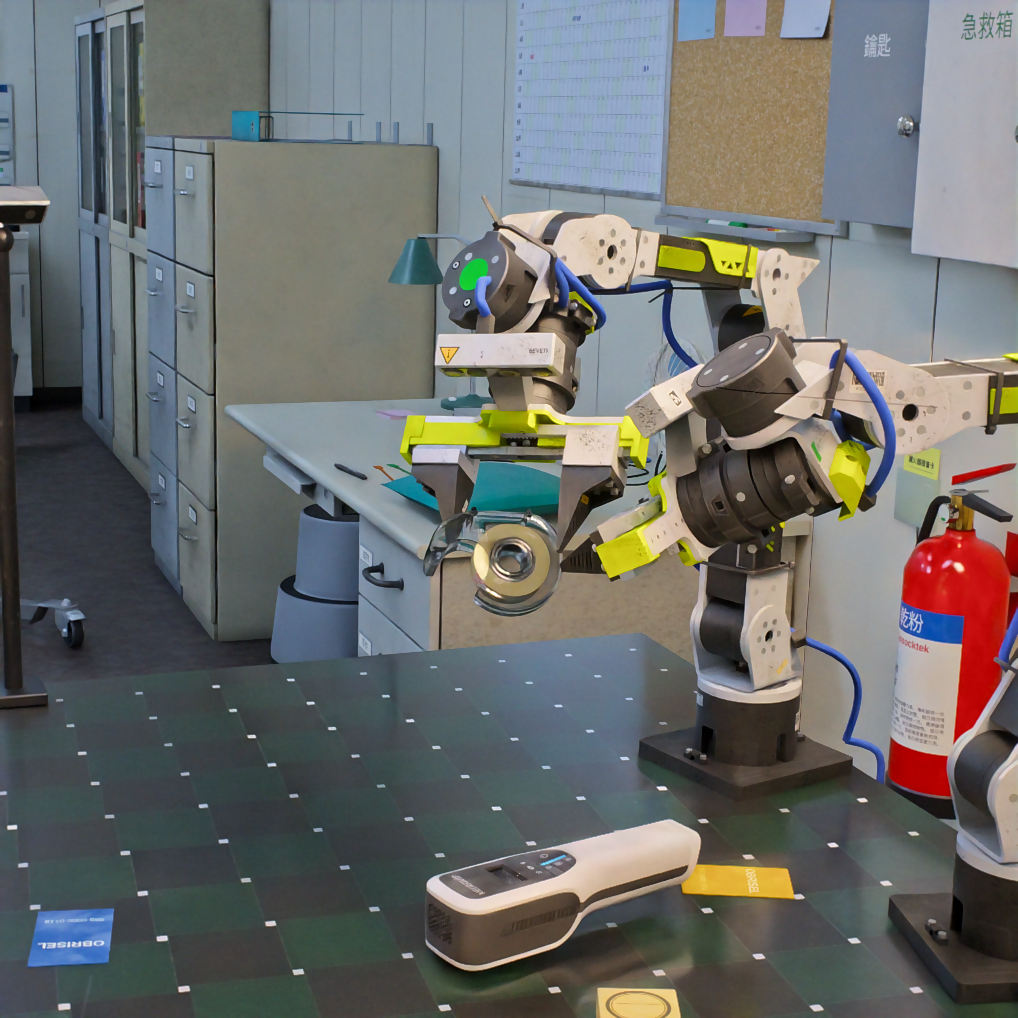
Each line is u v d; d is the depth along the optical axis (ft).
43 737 5.395
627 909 4.324
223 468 15.185
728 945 4.147
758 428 3.613
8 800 4.893
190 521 16.089
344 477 10.582
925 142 7.821
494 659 6.320
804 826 4.875
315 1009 3.792
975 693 7.888
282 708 5.728
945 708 7.900
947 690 7.881
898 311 8.893
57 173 27.307
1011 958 3.993
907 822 4.924
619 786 5.133
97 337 25.048
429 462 4.277
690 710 5.825
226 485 15.226
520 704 5.837
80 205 25.904
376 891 4.385
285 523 15.491
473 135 14.489
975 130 7.479
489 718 5.690
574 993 3.896
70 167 27.359
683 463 3.825
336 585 14.516
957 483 7.913
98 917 4.188
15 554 5.628
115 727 5.503
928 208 7.827
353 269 15.231
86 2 26.931
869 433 3.658
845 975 4.014
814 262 4.988
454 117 14.895
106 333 24.554
